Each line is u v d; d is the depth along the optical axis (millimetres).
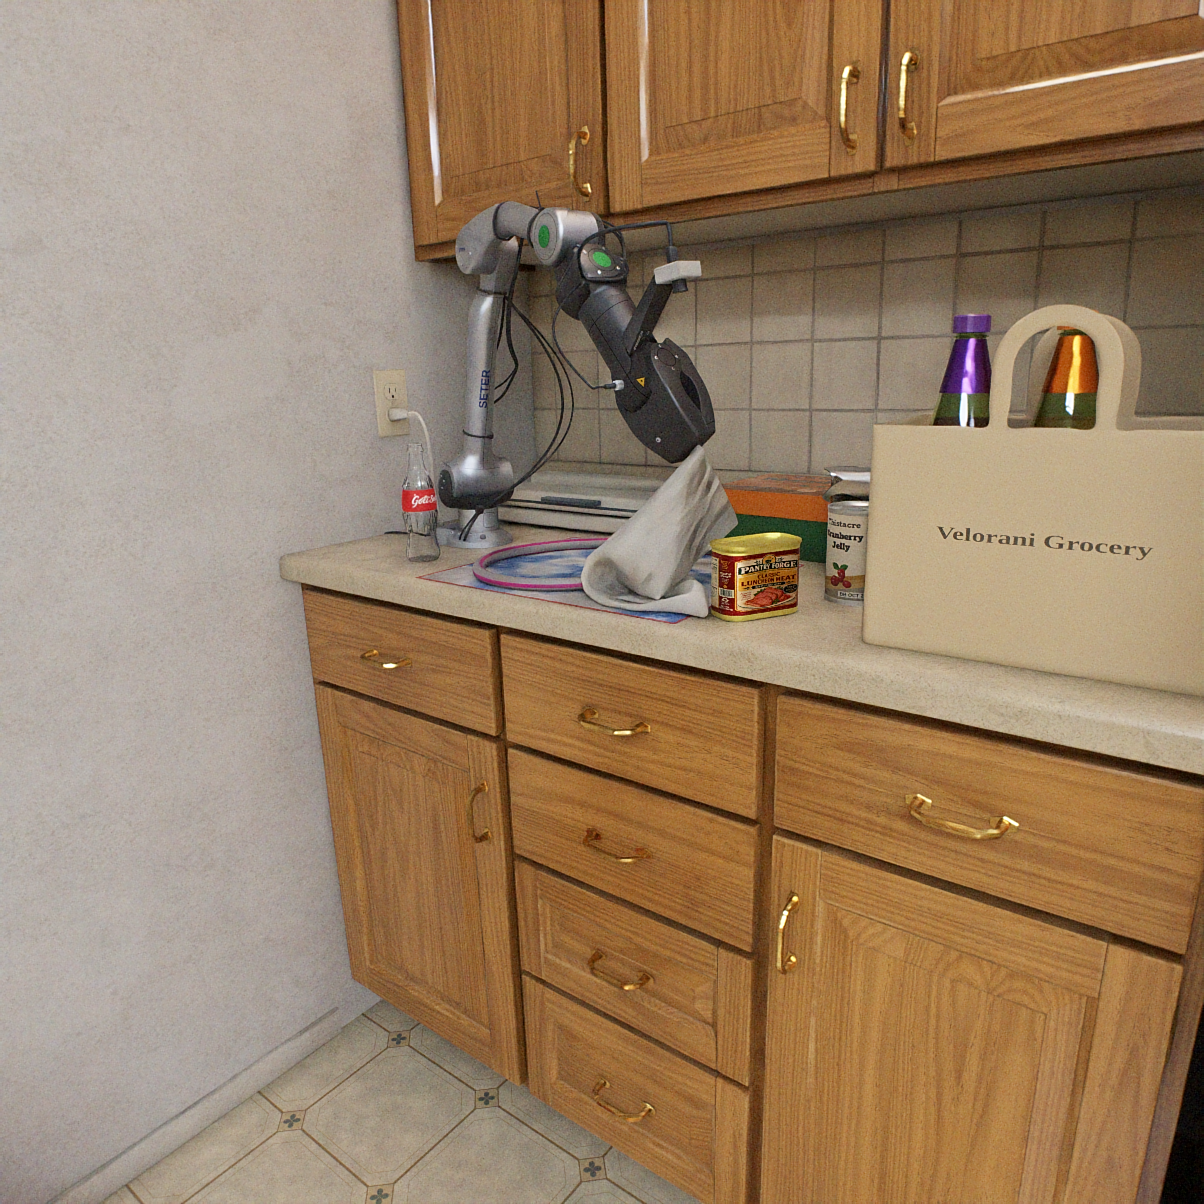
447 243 1433
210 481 1256
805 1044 946
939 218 1237
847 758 834
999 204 1159
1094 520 705
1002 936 777
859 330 1335
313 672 1397
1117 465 686
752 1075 1019
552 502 1465
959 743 762
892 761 806
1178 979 691
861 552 962
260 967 1440
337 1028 1579
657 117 1132
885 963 862
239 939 1400
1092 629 725
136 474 1170
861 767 827
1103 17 813
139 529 1184
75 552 1122
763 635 884
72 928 1183
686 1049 1064
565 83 1209
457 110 1331
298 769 1448
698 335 1510
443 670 1187
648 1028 1098
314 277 1343
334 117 1330
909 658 801
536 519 1520
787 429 1447
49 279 1052
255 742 1376
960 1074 837
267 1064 1464
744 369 1471
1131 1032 724
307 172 1308
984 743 748
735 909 964
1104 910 716
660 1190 1260
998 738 751
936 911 812
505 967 1257
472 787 1207
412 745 1273
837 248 1327
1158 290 1087
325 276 1359
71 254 1067
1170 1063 729
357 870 1459
